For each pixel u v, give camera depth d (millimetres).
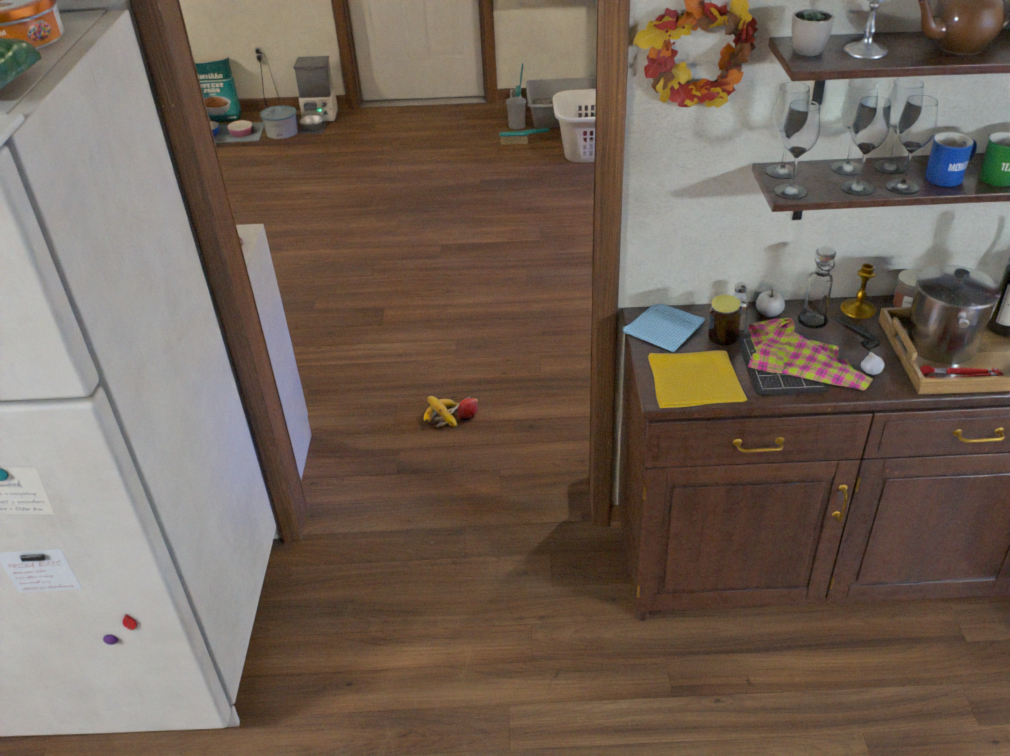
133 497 1902
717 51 2121
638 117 2210
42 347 1659
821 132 2250
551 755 2449
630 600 2824
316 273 4320
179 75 2123
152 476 1997
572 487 3199
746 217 2384
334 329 3970
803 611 2776
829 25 1961
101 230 1805
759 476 2342
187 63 2181
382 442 3407
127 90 1960
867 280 2425
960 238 2445
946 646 2668
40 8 1786
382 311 4064
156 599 2090
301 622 2801
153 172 2083
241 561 2590
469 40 5642
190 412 2243
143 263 2002
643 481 2352
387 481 3250
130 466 1888
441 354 3810
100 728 2396
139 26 2029
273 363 2966
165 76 2100
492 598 2845
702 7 2042
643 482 2353
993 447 2306
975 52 1985
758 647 2684
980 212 2399
